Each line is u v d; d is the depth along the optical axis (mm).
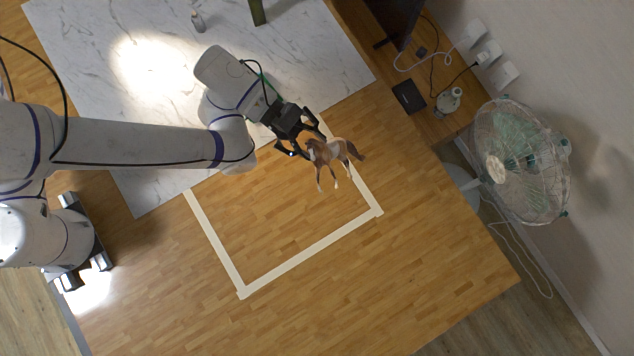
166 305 1308
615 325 1920
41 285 2201
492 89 1803
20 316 2169
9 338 2148
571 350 2160
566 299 2181
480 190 2324
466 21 1718
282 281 1326
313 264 1337
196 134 929
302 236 1355
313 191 1385
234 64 966
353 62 1478
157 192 1378
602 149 1424
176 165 898
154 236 1350
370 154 1412
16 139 618
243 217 1365
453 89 1605
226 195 1379
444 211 1375
